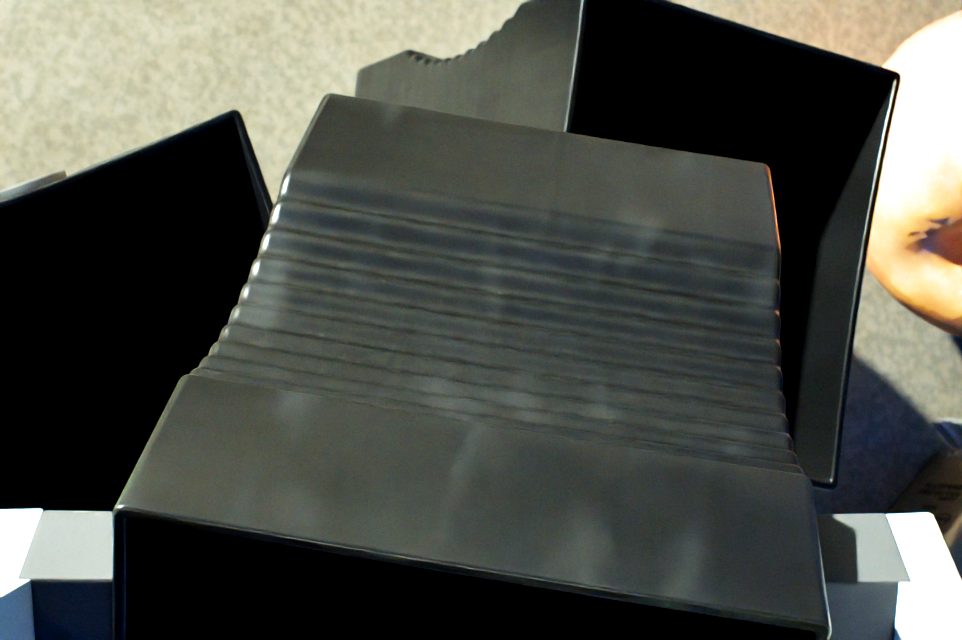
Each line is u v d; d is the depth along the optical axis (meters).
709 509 0.217
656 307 0.264
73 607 0.218
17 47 0.439
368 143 0.283
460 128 0.292
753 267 0.271
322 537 0.203
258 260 0.261
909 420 0.530
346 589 0.319
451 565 0.203
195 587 0.243
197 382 0.225
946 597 0.215
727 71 0.416
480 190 0.276
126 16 0.449
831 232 0.408
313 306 0.255
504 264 0.267
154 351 0.402
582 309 0.261
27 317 0.435
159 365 0.402
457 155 0.284
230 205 0.361
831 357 0.400
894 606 0.219
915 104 0.476
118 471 0.441
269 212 0.349
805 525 0.217
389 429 0.222
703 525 0.214
